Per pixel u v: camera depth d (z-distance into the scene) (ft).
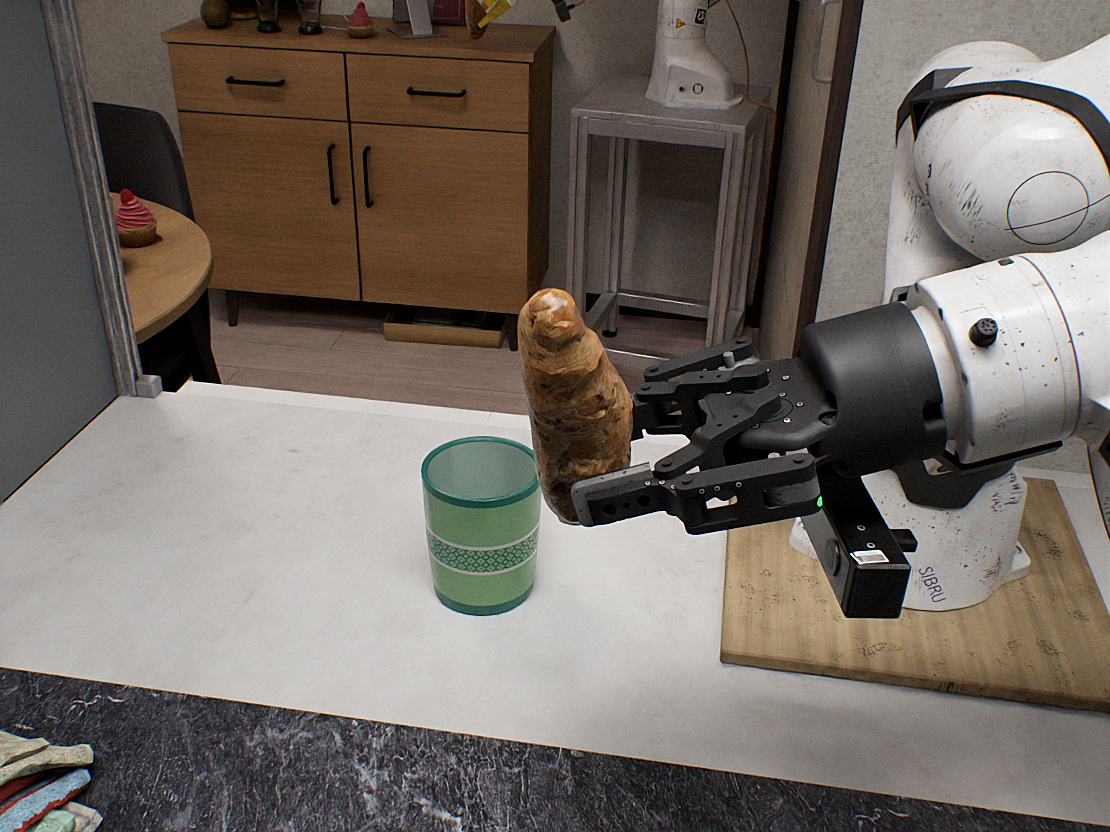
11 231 3.027
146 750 2.323
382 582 2.837
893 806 2.239
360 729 2.388
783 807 2.231
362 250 9.412
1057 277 1.568
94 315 3.474
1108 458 1.512
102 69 10.199
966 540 2.673
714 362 1.859
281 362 9.560
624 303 9.930
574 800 2.234
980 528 2.677
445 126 8.775
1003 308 1.558
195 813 2.184
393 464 3.332
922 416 1.581
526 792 2.249
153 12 9.868
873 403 1.577
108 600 2.750
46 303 3.219
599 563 2.928
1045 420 1.576
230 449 3.385
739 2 9.095
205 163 9.237
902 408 1.577
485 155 8.842
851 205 4.685
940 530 2.652
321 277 9.596
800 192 7.060
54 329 3.271
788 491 1.514
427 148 8.885
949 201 2.137
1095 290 1.555
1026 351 1.538
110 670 2.534
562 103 9.718
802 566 2.870
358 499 3.164
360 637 2.652
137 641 2.622
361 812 2.196
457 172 8.946
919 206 2.516
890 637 2.635
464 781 2.270
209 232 9.546
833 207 4.701
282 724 2.396
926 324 1.622
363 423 3.541
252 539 2.985
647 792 2.256
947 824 2.203
